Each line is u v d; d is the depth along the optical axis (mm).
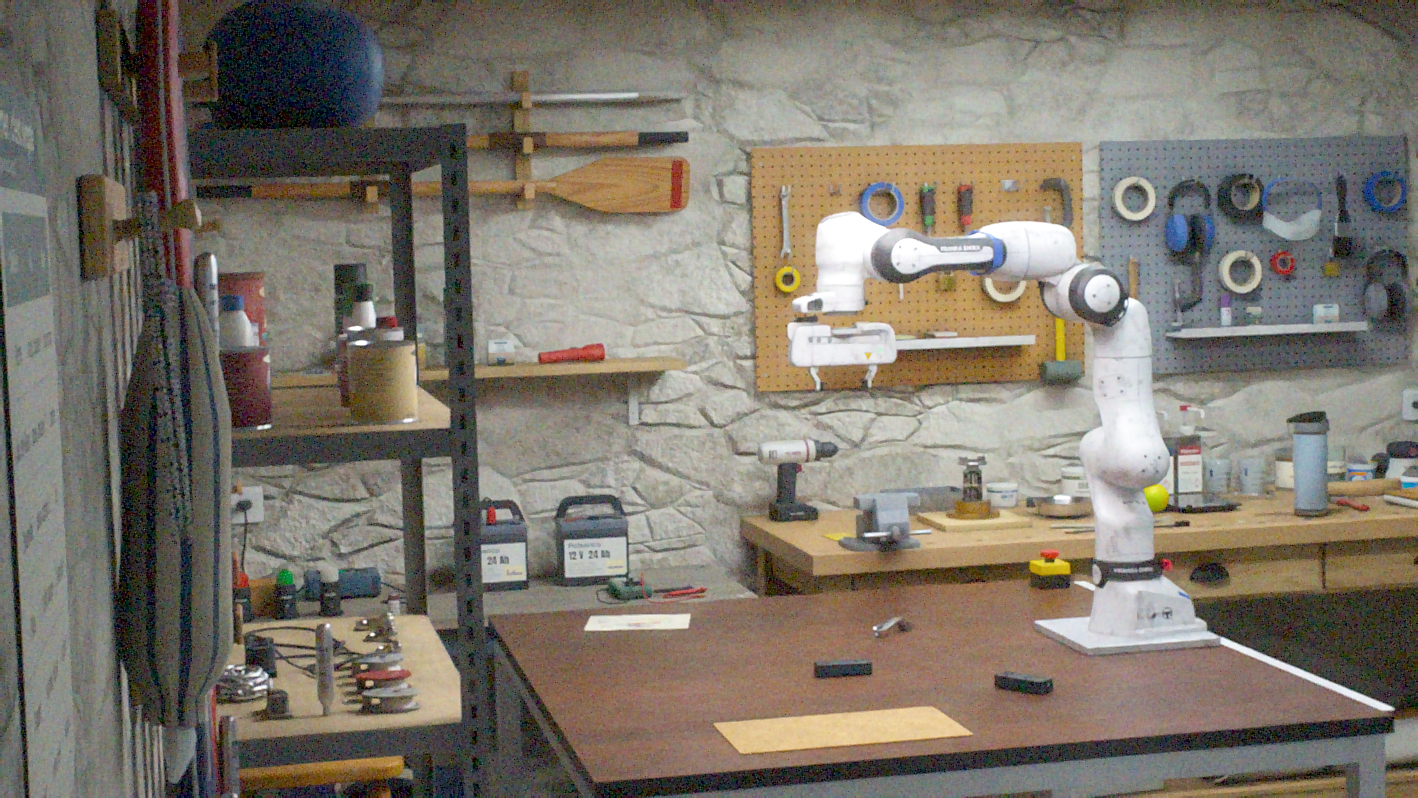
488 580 5031
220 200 5023
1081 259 5511
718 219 5305
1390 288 5687
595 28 5199
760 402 5365
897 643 4027
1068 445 5566
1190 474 5440
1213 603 5696
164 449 1690
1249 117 5617
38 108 1273
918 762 3183
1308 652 5772
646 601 4854
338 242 5094
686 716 3475
